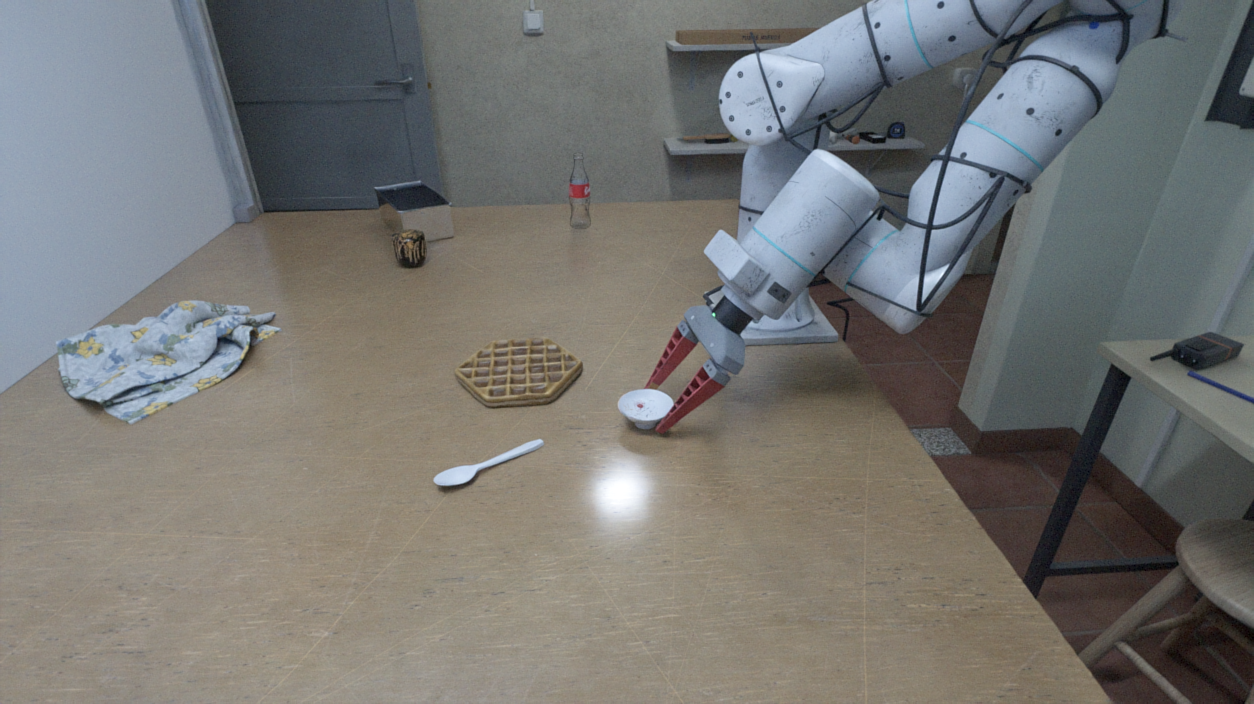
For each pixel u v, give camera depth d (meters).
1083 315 1.951
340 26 2.495
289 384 1.016
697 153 2.845
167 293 1.318
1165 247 1.782
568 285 1.330
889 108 3.040
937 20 0.763
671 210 1.746
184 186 1.486
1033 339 1.980
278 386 1.011
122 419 0.936
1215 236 1.641
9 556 0.717
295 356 1.091
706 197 3.187
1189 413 1.105
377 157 2.733
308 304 1.266
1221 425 1.051
